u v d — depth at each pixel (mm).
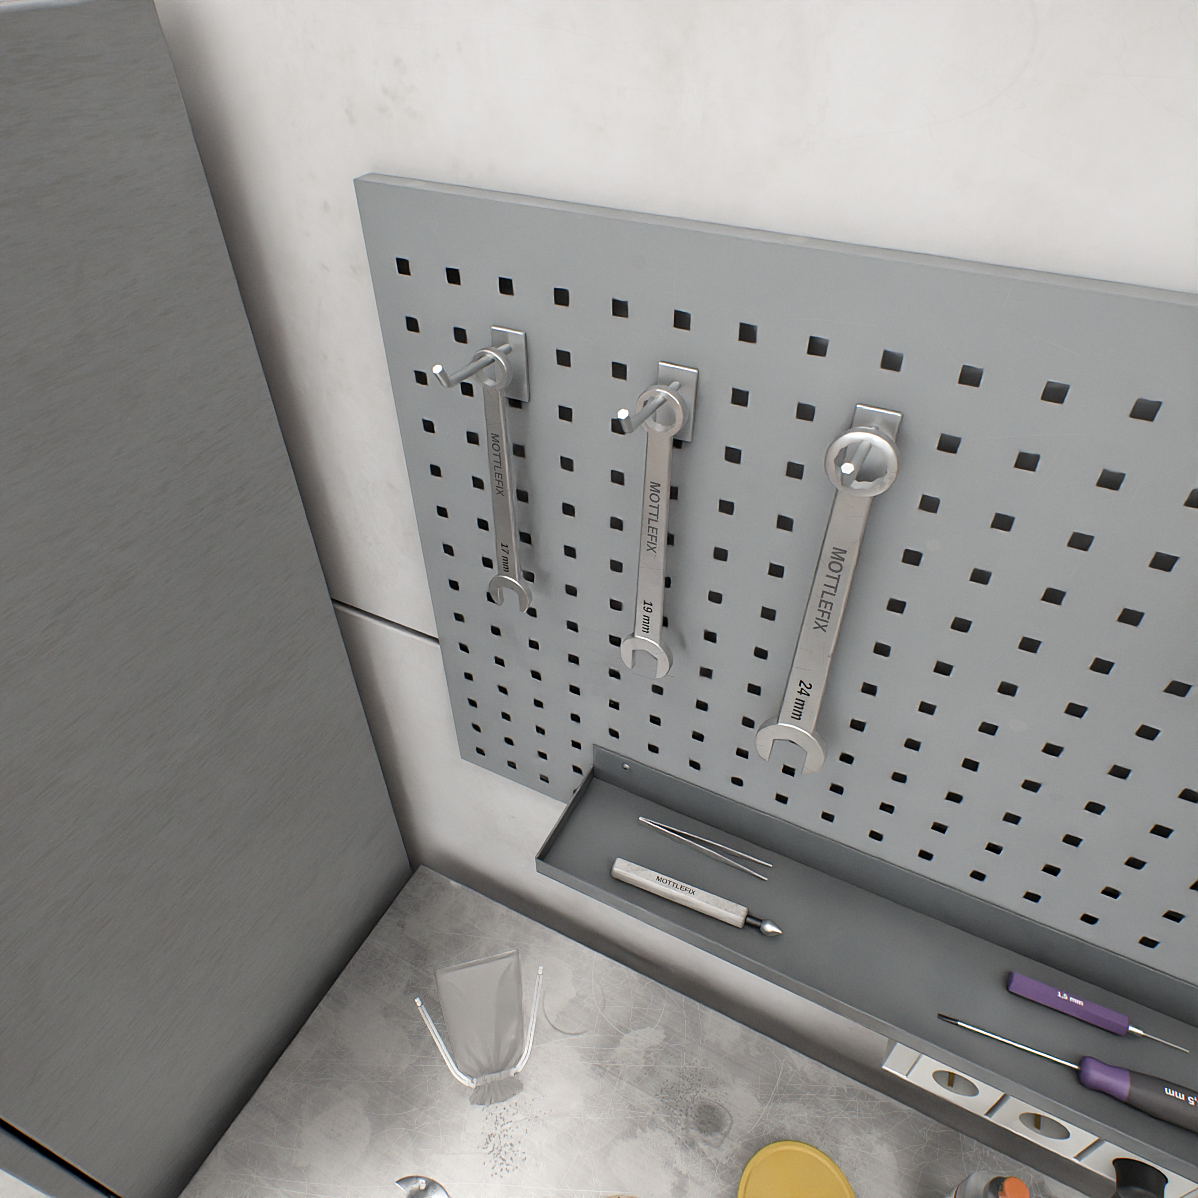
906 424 427
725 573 546
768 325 429
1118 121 329
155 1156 779
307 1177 807
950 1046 591
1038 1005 612
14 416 463
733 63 379
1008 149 351
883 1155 818
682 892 664
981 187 364
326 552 781
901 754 572
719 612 570
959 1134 832
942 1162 814
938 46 341
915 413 422
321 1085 869
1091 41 319
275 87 498
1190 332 347
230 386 591
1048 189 353
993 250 376
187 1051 776
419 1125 840
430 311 526
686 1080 870
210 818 708
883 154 373
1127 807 510
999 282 368
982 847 591
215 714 676
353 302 574
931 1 333
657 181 427
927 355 401
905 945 646
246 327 589
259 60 492
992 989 621
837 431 447
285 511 679
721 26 372
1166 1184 683
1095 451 393
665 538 516
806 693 537
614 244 441
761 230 416
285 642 728
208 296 553
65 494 504
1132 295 350
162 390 543
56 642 528
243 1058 865
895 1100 855
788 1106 851
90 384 497
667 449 474
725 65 381
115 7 447
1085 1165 726
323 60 473
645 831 725
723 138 400
